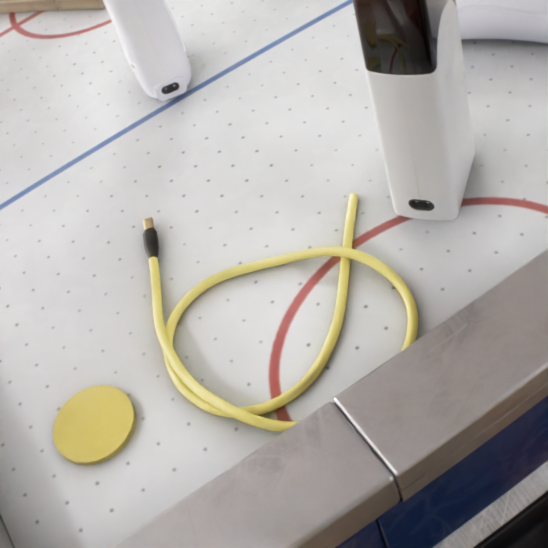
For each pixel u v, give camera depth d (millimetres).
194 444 586
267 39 859
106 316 678
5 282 731
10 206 793
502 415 526
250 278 667
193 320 654
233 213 715
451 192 633
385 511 519
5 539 558
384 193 689
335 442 522
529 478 663
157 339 651
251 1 911
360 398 537
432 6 527
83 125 843
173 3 947
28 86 915
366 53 554
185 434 593
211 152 770
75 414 619
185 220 724
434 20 534
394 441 513
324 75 800
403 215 668
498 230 638
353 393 540
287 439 531
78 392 631
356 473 506
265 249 682
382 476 500
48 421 627
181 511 517
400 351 593
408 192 643
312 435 529
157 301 663
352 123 749
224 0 925
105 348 658
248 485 517
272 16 883
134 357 646
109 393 623
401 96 570
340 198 697
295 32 855
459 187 650
